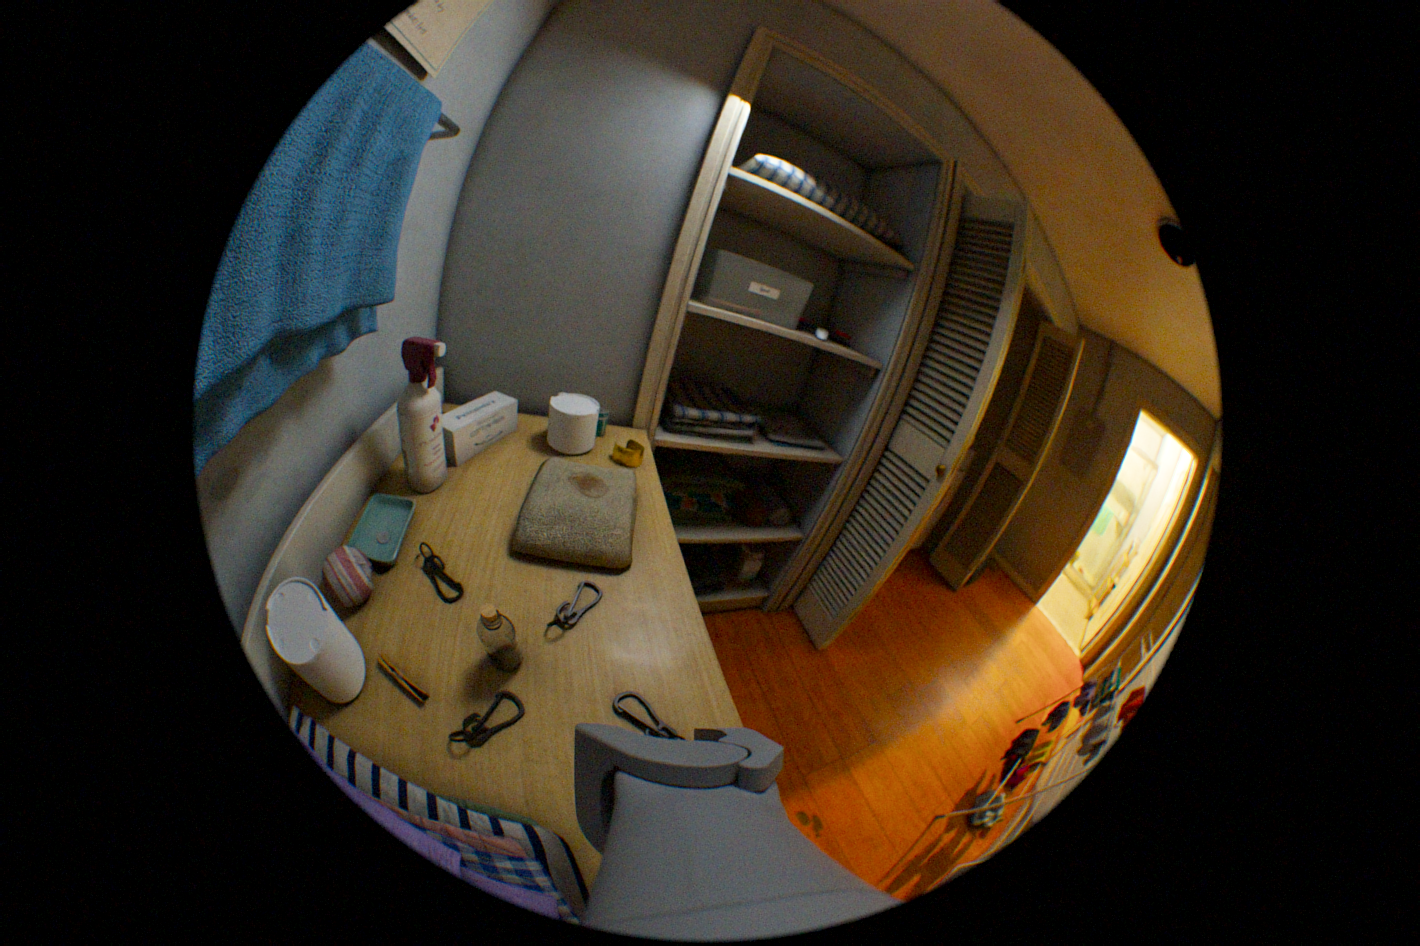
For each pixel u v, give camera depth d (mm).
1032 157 513
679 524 1155
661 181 600
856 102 585
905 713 924
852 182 1046
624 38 363
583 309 689
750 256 1113
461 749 129
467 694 188
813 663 1206
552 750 176
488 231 536
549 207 559
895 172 894
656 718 241
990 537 1637
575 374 750
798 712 958
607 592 385
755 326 834
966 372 854
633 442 697
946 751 663
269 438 111
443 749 117
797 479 1388
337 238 119
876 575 1093
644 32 362
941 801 398
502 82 335
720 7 335
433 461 399
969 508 1854
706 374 1279
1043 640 1227
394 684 143
